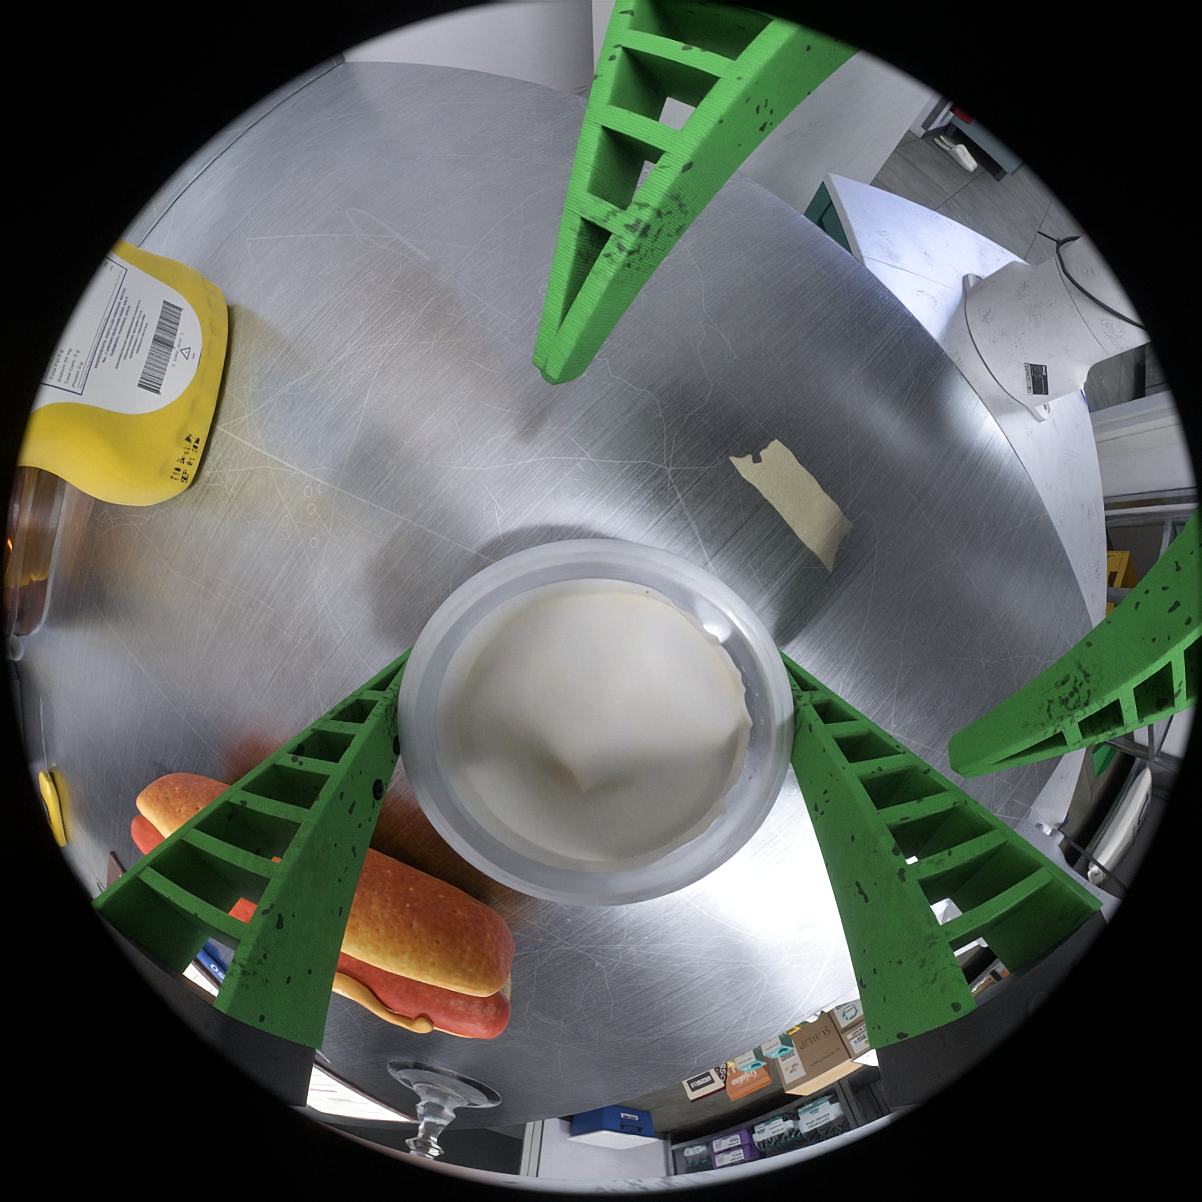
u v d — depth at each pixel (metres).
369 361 0.112
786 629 0.116
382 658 0.117
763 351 0.112
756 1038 0.126
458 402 0.113
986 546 0.114
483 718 0.088
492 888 0.121
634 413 0.113
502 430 0.113
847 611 0.116
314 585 0.116
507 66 0.200
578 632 0.087
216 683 0.118
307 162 0.105
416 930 0.085
